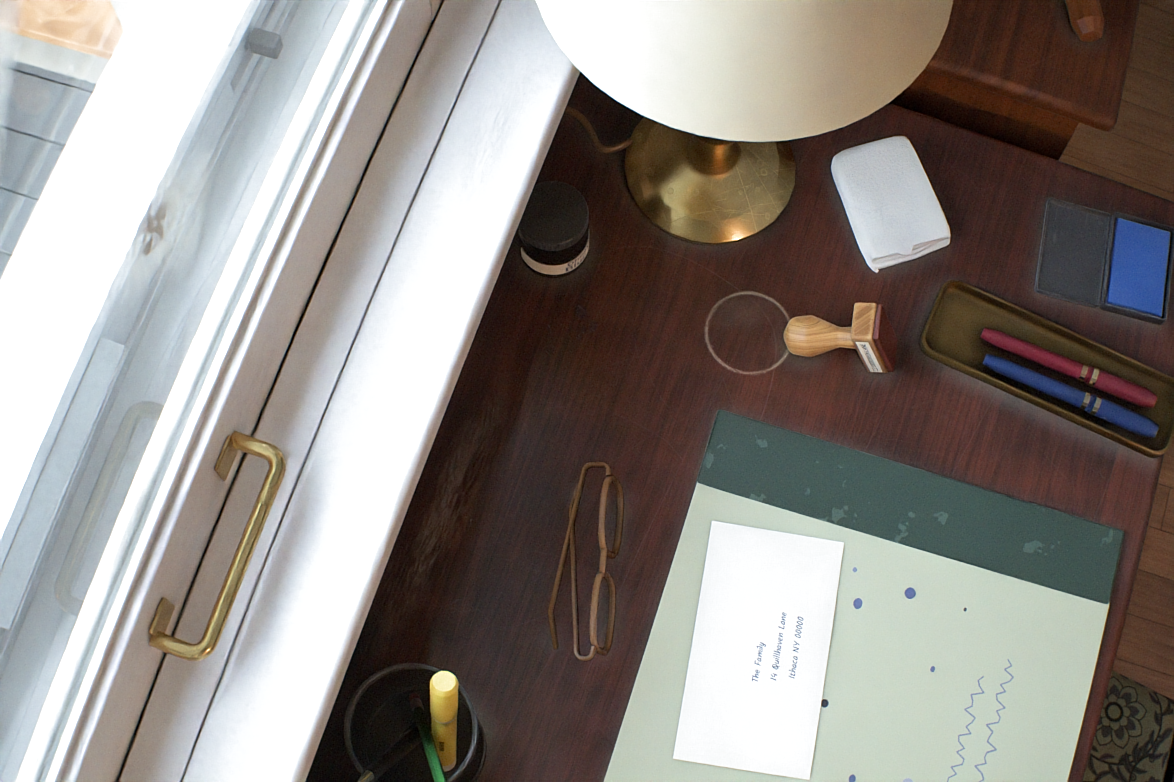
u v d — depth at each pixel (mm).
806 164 1203
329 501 940
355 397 961
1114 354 1144
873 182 1180
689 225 1172
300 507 939
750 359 1153
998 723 1067
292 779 889
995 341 1146
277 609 919
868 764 1058
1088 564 1102
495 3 1049
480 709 1071
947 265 1178
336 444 951
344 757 1059
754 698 1071
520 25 1044
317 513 938
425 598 1095
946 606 1093
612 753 1063
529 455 1128
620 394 1143
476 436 1132
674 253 1178
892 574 1100
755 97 865
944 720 1068
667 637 1084
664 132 1188
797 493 1117
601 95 1219
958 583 1098
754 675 1076
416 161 1011
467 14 1046
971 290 1160
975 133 1215
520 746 1064
